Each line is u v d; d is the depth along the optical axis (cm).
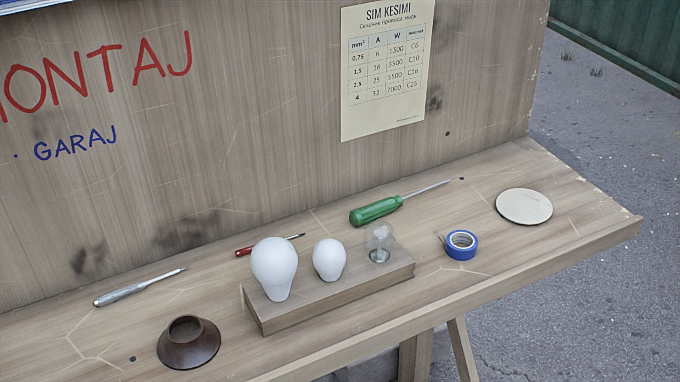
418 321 82.0
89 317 83.7
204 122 83.0
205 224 92.4
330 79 88.4
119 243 87.3
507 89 105.9
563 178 104.5
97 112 75.5
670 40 257.6
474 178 105.1
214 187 89.5
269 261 75.6
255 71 82.3
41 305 85.6
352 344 78.2
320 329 81.2
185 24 74.5
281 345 79.3
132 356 78.5
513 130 112.4
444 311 83.6
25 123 72.2
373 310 83.4
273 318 79.1
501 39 99.0
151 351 79.1
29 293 85.0
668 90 260.8
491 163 108.3
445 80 98.3
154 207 86.7
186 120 81.6
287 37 81.7
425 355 143.9
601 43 290.8
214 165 87.4
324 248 80.7
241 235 95.7
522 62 103.9
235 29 77.7
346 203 101.0
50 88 71.3
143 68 75.1
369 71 90.6
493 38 98.1
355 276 84.2
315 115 90.6
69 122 74.5
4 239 78.9
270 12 78.6
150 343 80.1
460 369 133.6
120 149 79.6
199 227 92.2
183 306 84.9
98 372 76.7
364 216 95.4
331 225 96.9
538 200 98.9
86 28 69.5
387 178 104.5
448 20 92.1
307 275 84.6
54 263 84.3
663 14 257.8
